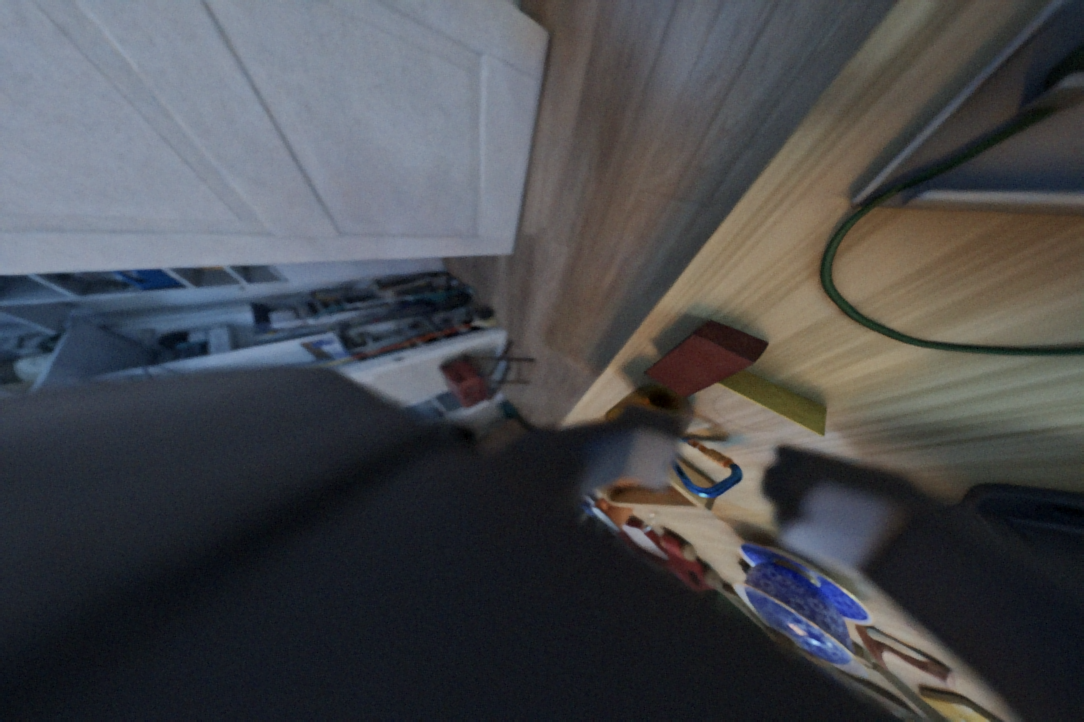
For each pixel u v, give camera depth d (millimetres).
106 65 416
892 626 232
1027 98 80
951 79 88
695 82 548
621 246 895
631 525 553
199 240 651
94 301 1375
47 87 404
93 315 1357
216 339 1493
